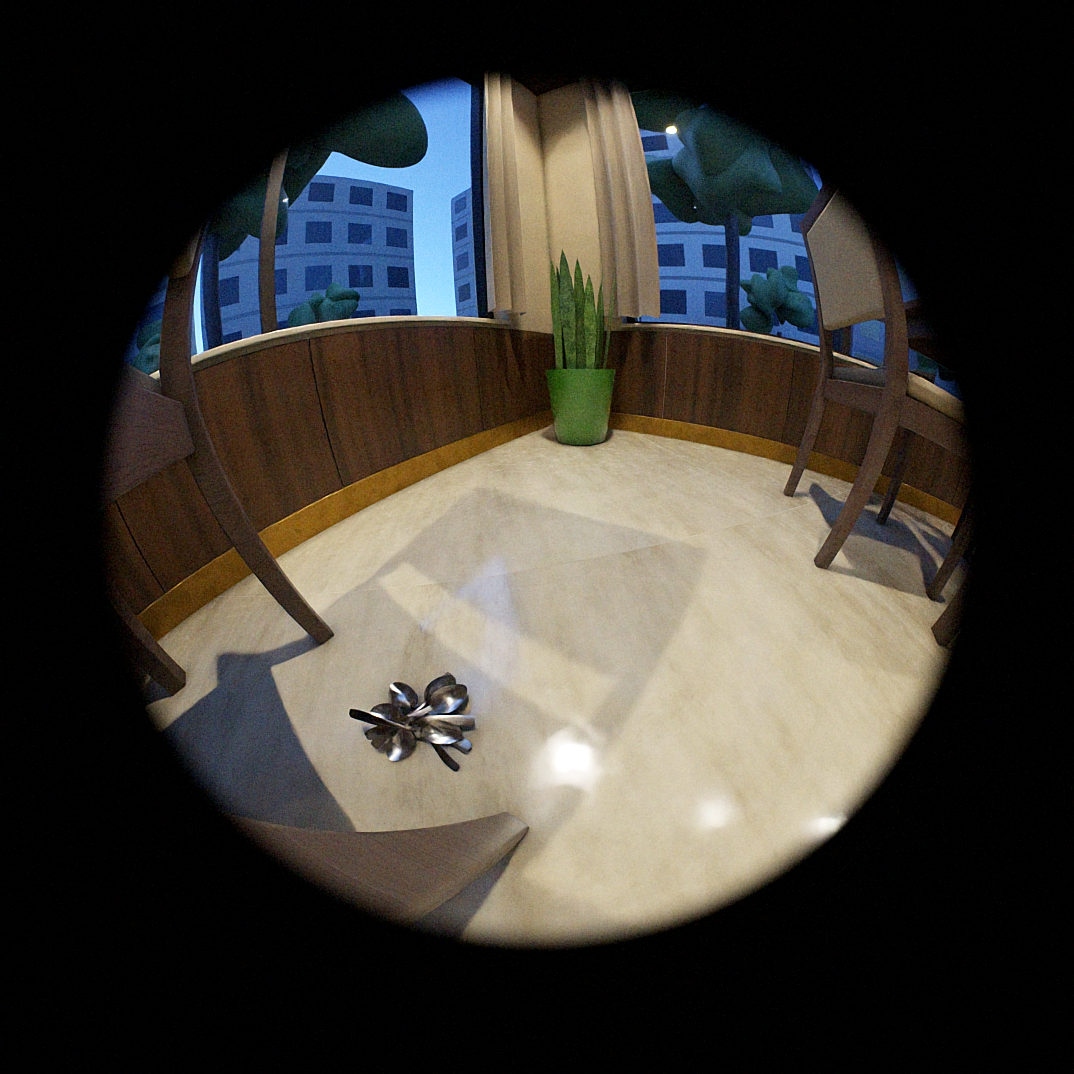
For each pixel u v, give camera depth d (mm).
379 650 350
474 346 964
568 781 201
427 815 159
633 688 293
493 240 777
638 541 565
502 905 76
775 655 282
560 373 1015
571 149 676
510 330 1088
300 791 138
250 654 290
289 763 164
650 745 224
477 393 1047
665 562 500
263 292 362
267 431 467
